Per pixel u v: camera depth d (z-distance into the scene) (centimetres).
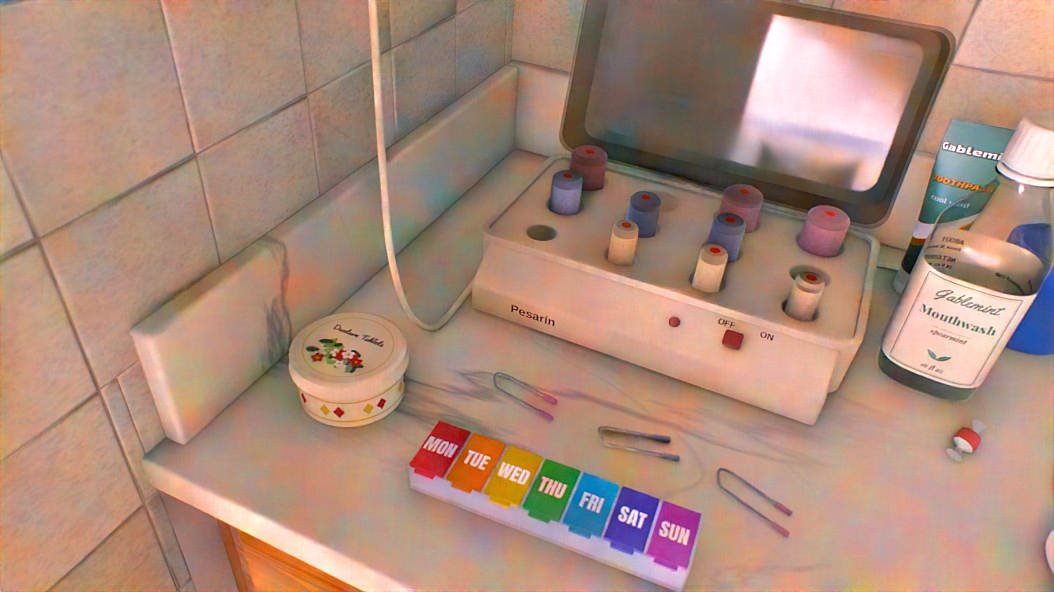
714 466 53.1
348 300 65.5
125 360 47.2
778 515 50.1
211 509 50.5
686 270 61.6
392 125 67.1
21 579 45.5
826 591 45.9
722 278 61.0
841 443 55.4
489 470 48.5
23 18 35.5
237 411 54.8
